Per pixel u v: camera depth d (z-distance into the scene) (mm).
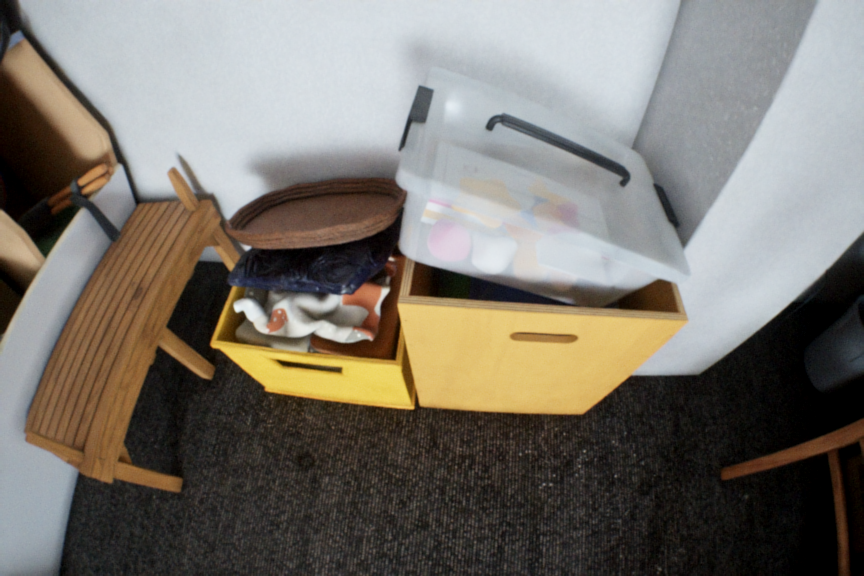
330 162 697
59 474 525
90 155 600
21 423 405
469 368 567
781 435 668
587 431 736
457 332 466
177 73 508
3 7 251
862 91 176
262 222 641
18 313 403
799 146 260
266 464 696
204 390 789
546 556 587
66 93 454
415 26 461
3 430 346
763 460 530
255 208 677
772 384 755
